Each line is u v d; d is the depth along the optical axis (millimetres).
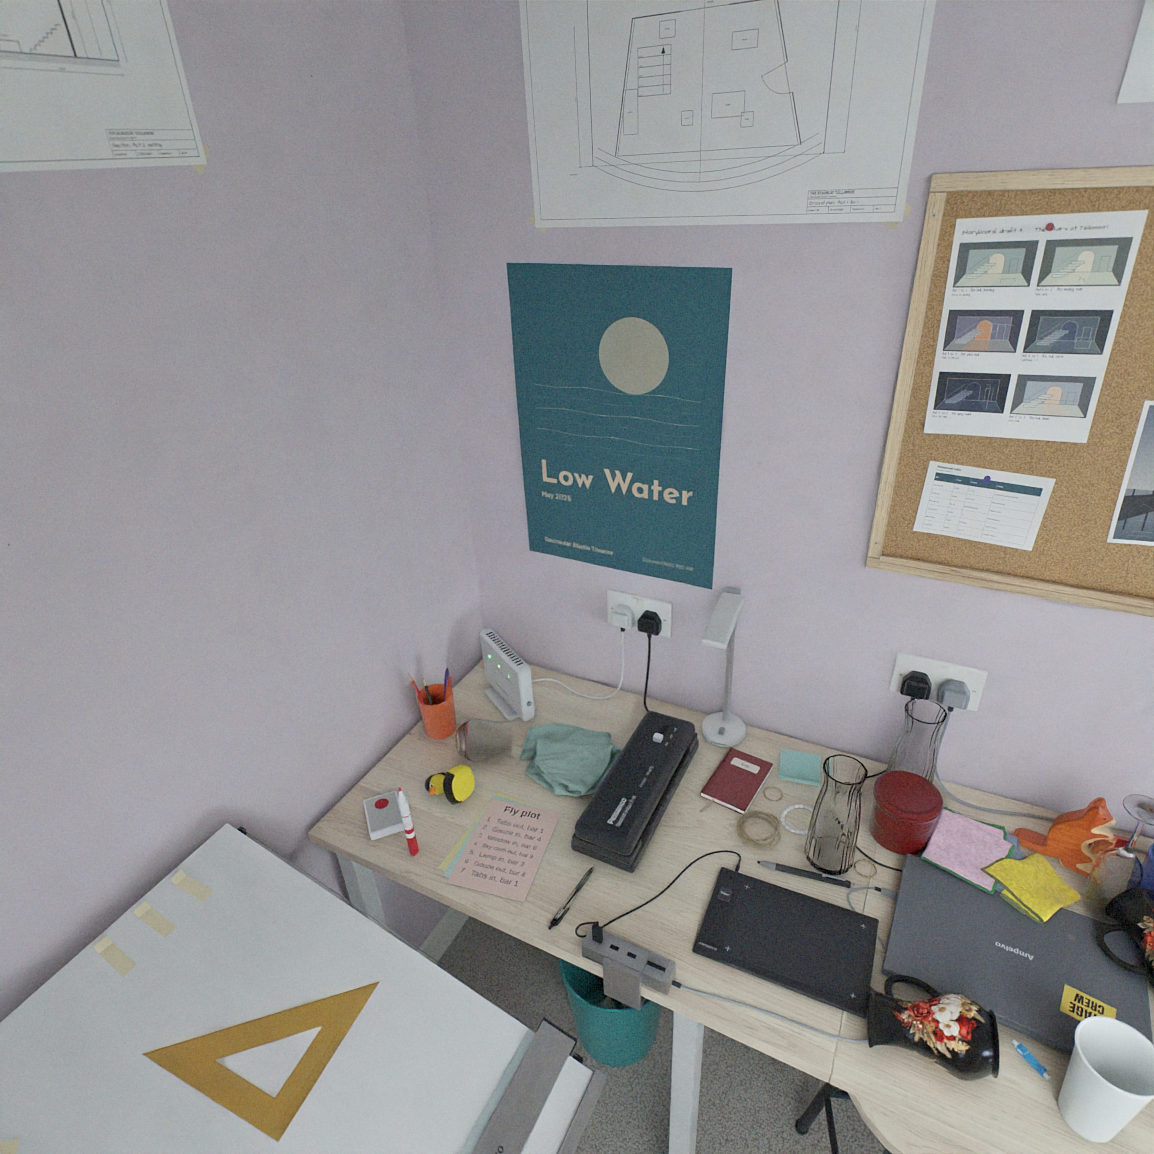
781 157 1066
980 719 1332
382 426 1374
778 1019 1039
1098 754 1261
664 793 1373
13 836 923
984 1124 917
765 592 1417
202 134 964
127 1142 828
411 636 1579
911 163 1001
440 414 1520
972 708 1320
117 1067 880
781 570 1379
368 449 1352
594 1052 1676
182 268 975
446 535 1621
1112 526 1079
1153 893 1090
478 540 1705
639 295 1256
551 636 1740
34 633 898
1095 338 986
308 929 1045
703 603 1495
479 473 1610
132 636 1012
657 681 1651
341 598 1365
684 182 1141
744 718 1585
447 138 1289
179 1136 840
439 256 1406
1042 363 1027
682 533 1436
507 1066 955
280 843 1346
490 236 1338
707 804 1381
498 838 1336
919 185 1008
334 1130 870
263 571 1192
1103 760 1262
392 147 1262
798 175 1067
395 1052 945
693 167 1125
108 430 930
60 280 850
